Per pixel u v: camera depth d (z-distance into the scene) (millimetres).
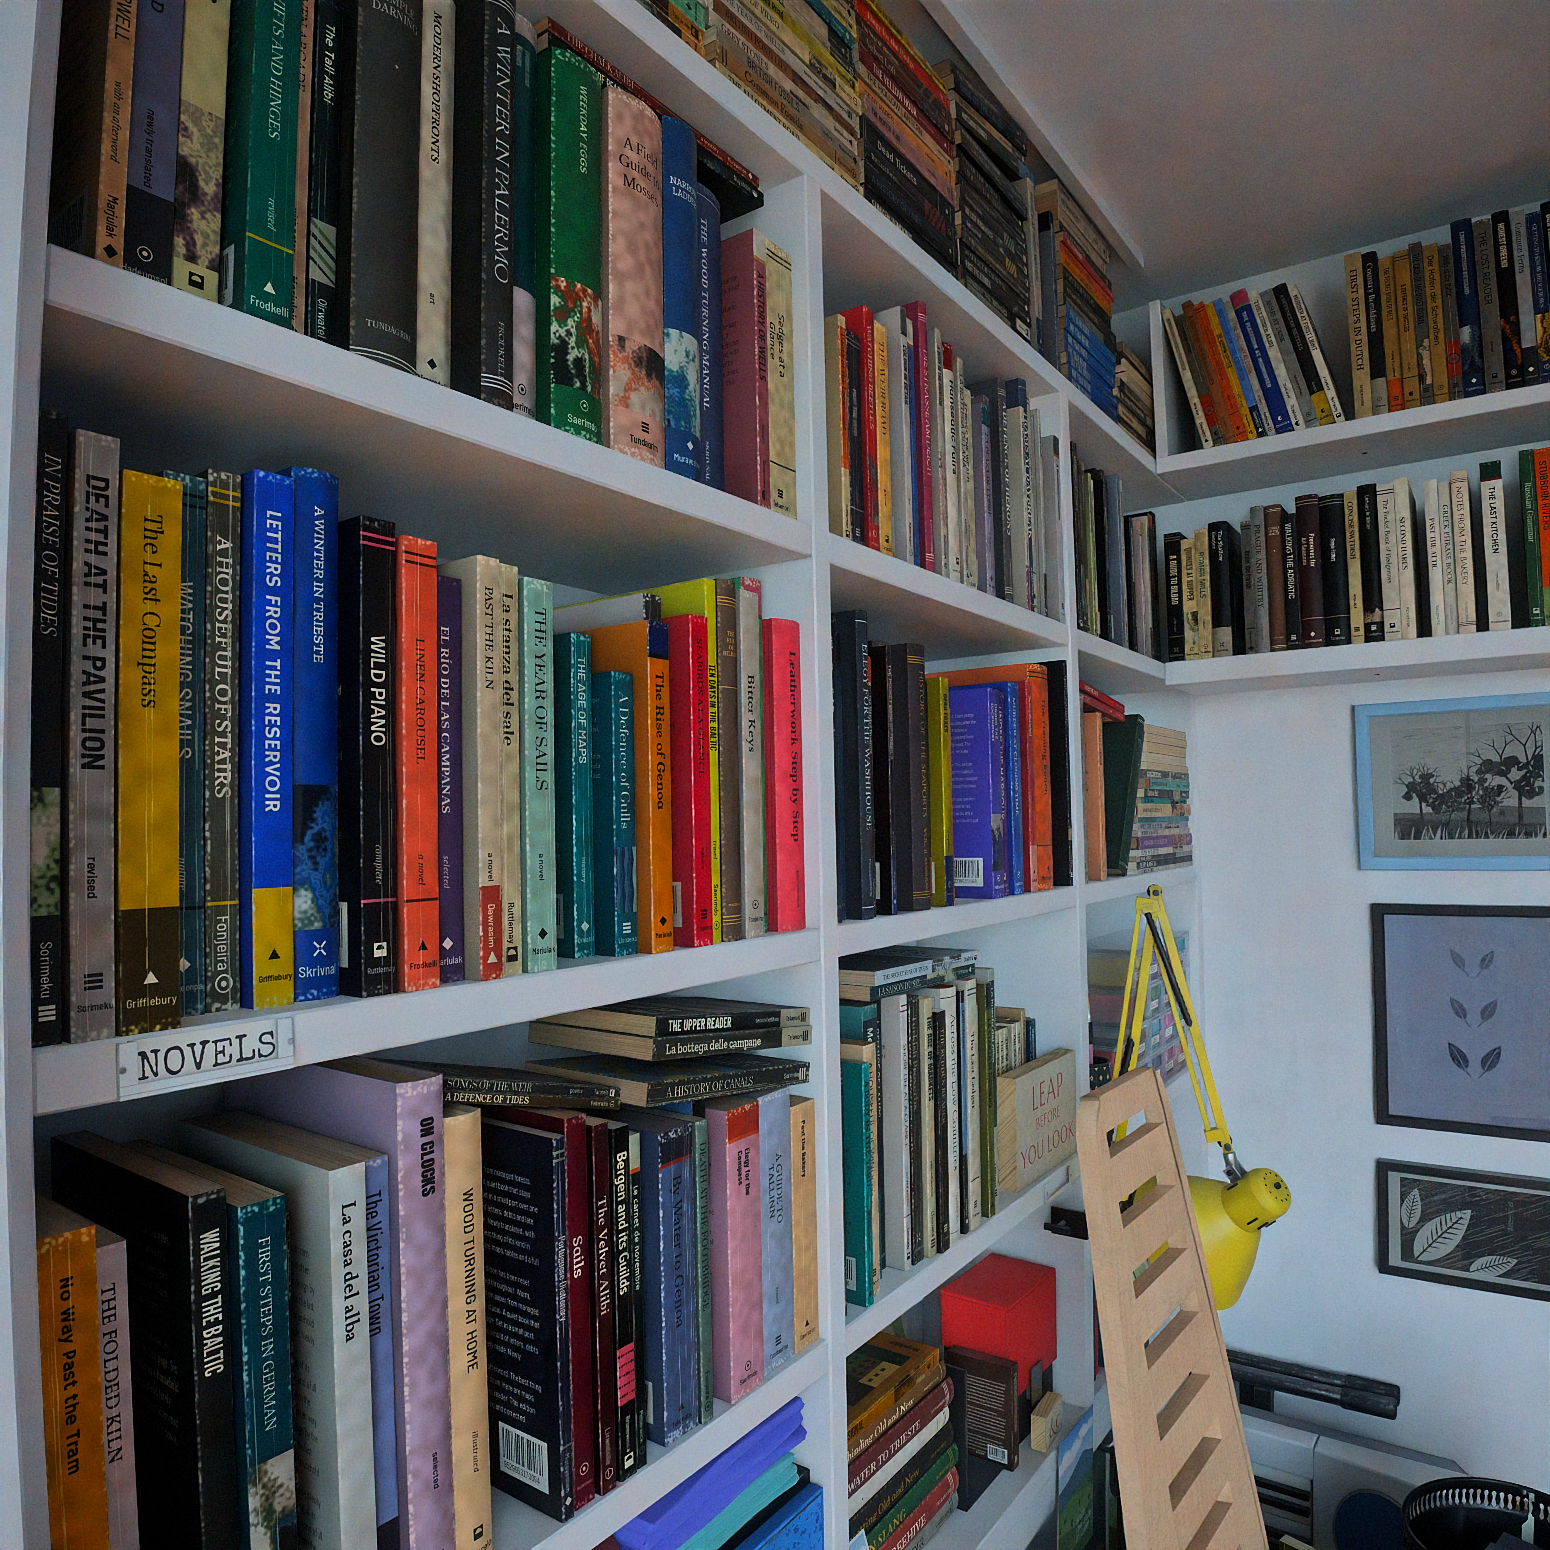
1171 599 1616
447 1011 543
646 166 697
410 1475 520
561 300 640
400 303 548
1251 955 1697
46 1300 392
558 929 668
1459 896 1528
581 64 655
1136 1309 867
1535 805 1464
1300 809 1659
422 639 546
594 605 742
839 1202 830
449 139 600
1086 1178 874
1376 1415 1496
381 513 695
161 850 434
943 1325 1208
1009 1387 1137
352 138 535
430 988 542
